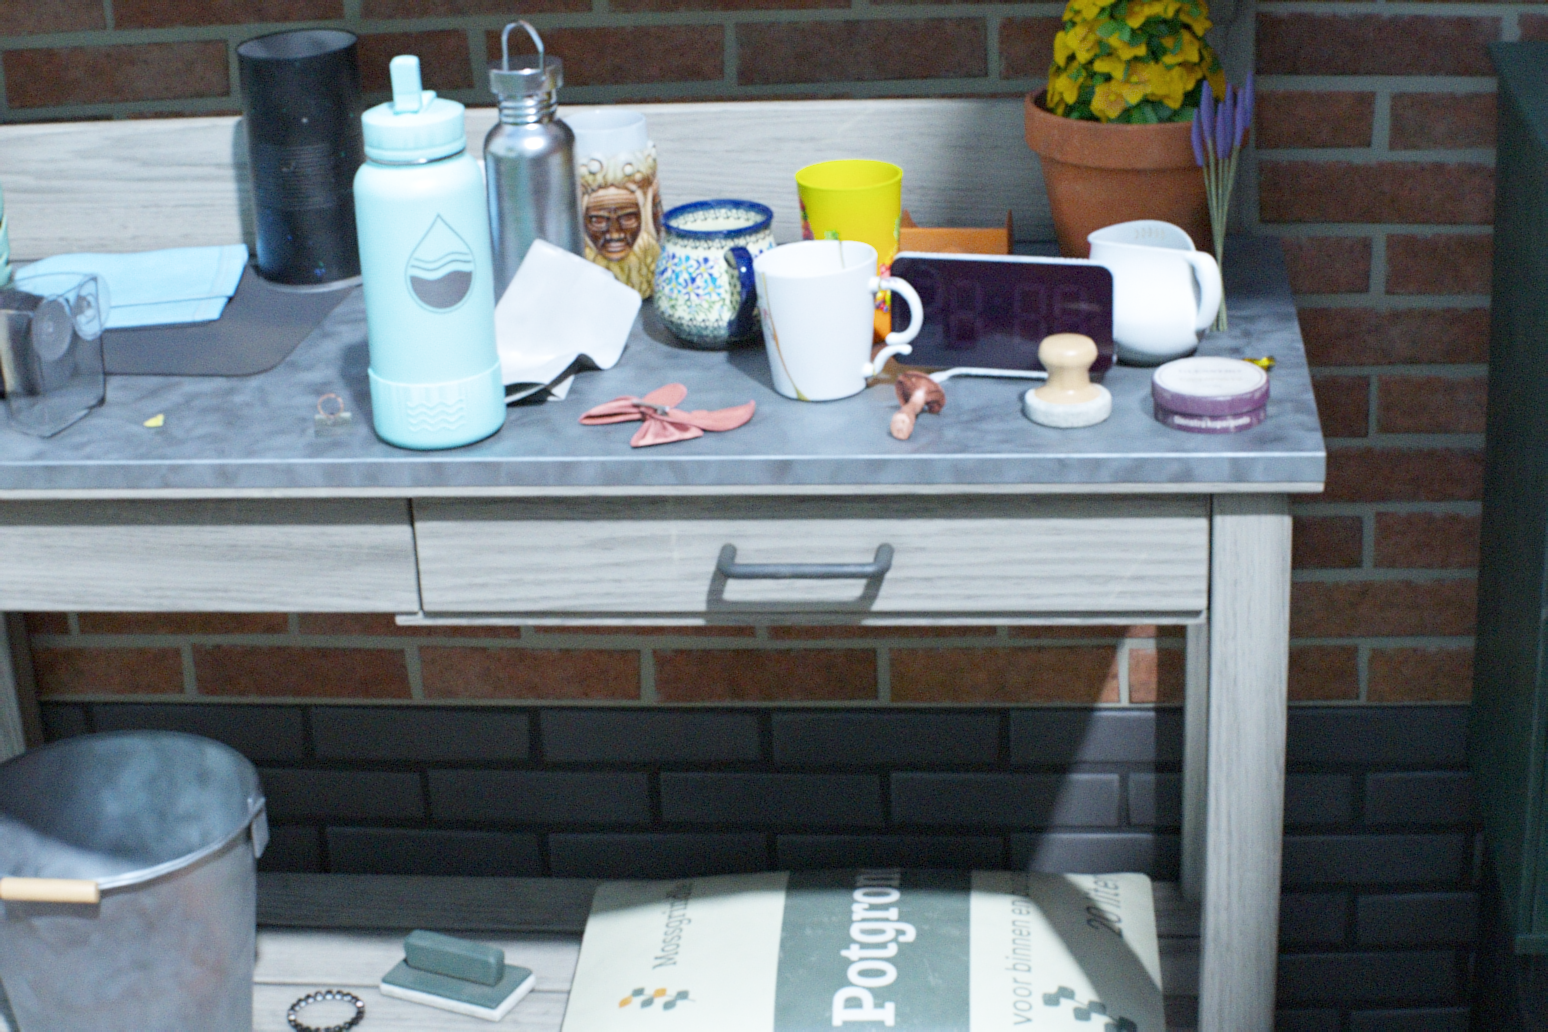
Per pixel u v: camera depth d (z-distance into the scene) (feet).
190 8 8.208
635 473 6.616
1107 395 6.691
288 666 8.990
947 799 8.936
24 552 6.947
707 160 7.962
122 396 7.152
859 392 6.925
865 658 8.780
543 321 7.167
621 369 7.153
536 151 7.114
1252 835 6.893
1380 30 7.898
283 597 6.922
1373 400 8.319
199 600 6.948
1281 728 6.779
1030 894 8.237
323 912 8.940
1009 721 8.825
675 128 7.935
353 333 7.512
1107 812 8.902
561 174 7.162
